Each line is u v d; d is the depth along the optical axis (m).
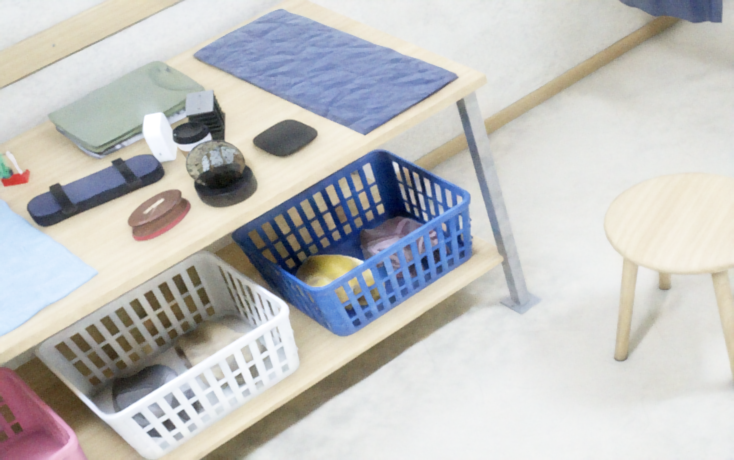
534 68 3.451
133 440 2.411
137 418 2.579
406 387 2.761
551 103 3.526
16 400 2.547
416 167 2.768
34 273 2.150
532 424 2.611
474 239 2.841
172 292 2.674
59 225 2.253
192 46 2.708
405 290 2.739
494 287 2.966
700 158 3.208
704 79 3.481
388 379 2.791
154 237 2.166
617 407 2.605
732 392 2.580
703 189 2.499
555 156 3.328
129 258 2.137
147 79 2.523
